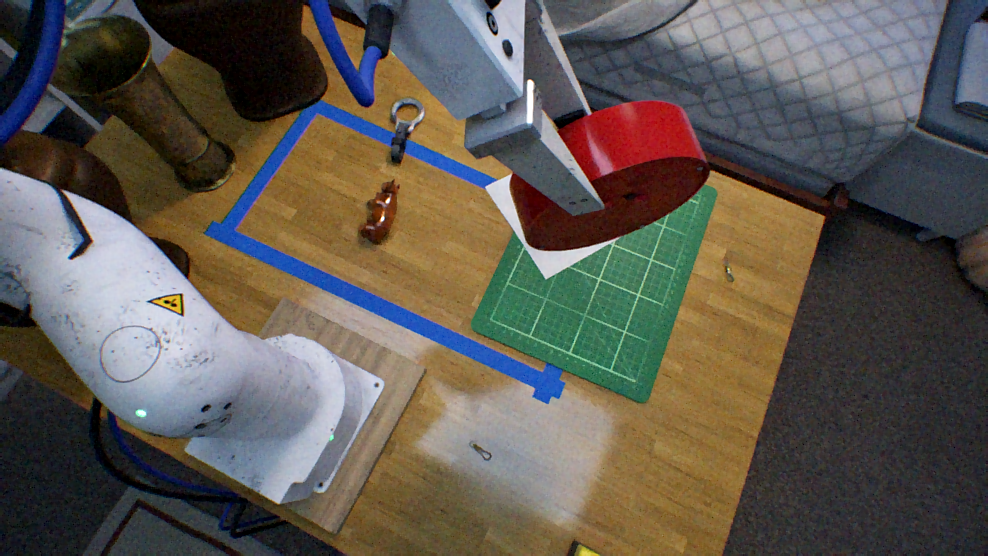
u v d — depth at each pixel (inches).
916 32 42.70
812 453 54.86
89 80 19.94
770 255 24.67
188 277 23.79
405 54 7.17
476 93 7.85
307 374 17.75
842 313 60.07
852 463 54.59
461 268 24.19
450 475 21.18
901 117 41.27
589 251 24.43
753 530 52.29
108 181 17.90
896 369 57.99
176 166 23.84
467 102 8.04
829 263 62.13
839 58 41.67
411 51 7.12
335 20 28.99
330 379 18.97
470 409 22.07
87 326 11.14
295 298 23.58
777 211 25.45
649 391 22.33
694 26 43.10
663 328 23.27
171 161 23.45
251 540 50.94
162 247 22.92
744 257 24.61
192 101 27.04
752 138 49.65
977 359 58.52
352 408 19.82
